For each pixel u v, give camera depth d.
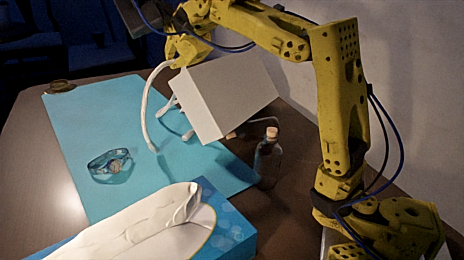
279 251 0.356
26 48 2.121
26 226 0.389
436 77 0.412
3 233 0.379
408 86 0.454
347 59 0.256
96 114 0.647
